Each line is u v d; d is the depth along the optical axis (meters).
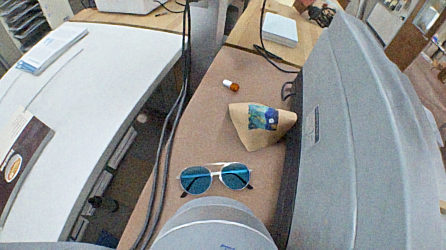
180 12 0.655
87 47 0.497
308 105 0.286
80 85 0.401
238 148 0.348
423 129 0.161
